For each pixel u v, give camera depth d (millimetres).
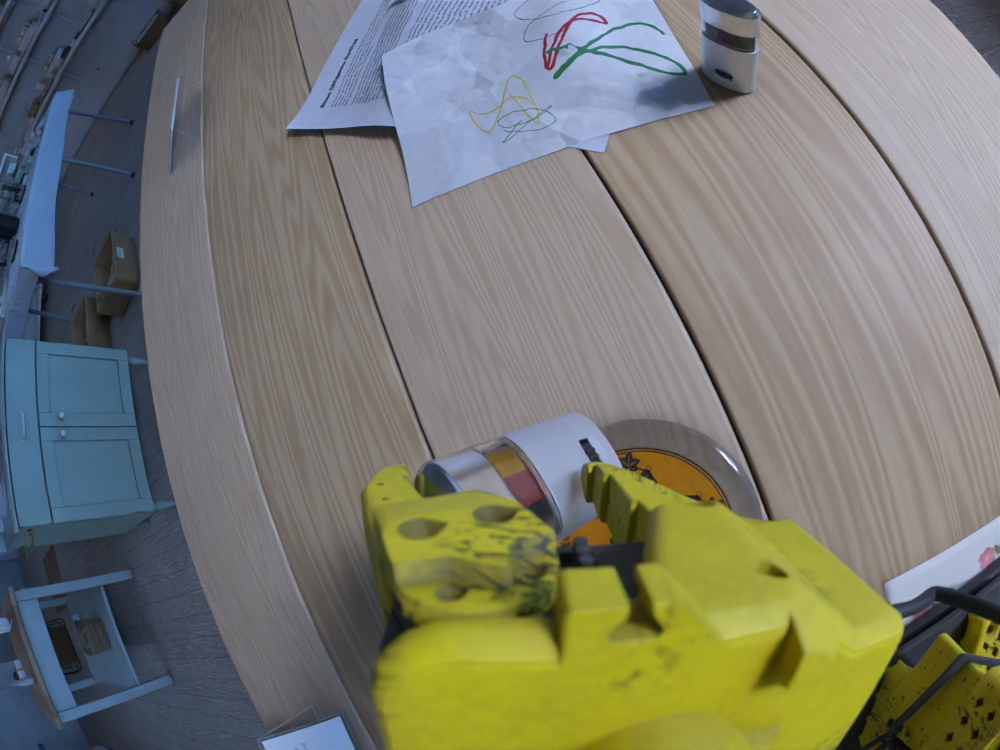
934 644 115
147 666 1864
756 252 220
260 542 351
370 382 309
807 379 208
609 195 254
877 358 192
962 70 151
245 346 365
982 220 158
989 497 155
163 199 463
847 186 198
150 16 2314
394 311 304
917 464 179
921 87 169
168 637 1705
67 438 1217
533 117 268
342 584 314
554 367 261
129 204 2040
